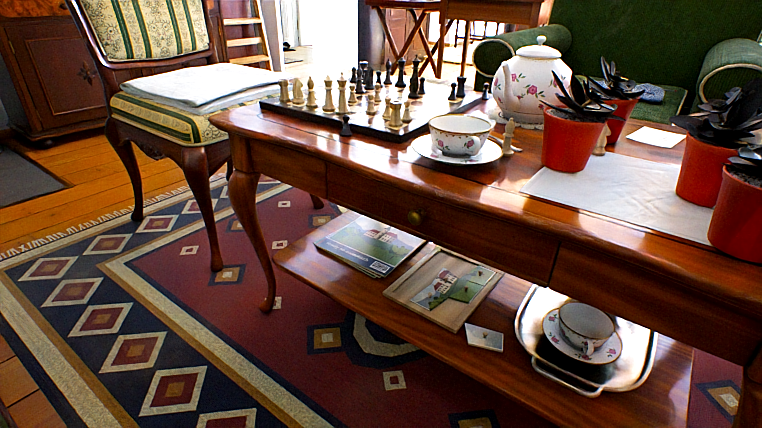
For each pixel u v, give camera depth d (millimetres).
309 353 963
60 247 1310
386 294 889
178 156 1091
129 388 870
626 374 726
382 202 674
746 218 406
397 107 723
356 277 950
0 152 1987
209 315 1062
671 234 470
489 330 807
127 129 1220
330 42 4053
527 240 541
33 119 1954
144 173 1827
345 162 645
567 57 1741
